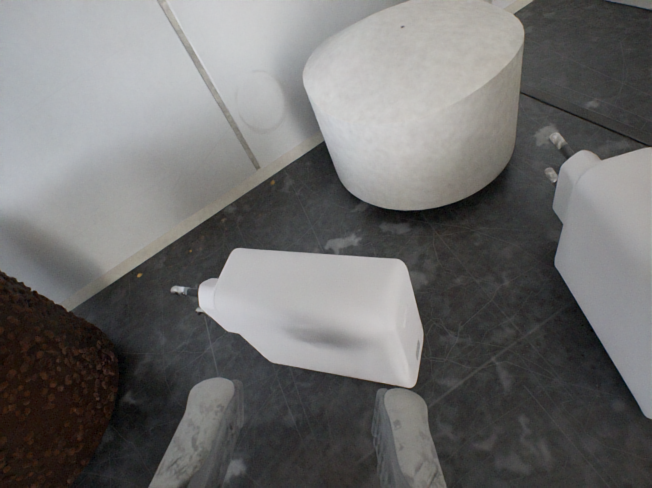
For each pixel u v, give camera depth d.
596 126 0.219
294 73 0.242
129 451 0.183
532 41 0.279
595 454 0.137
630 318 0.123
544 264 0.181
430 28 0.181
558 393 0.150
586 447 0.138
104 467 0.182
